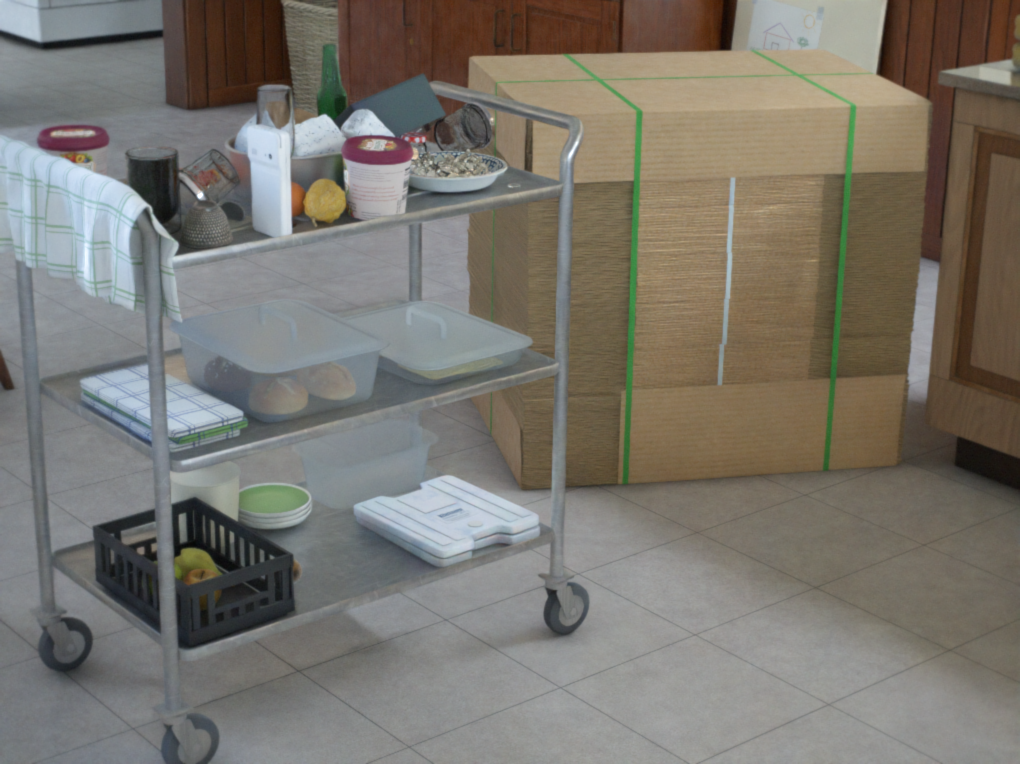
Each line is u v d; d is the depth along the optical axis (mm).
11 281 5619
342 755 3147
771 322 4192
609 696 3346
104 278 2805
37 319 5286
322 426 3048
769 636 3570
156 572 3056
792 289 4173
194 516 3331
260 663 3439
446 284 5660
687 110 3987
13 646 3485
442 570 3301
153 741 3179
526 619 3620
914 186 4158
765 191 4086
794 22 6166
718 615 3648
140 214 2744
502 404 4355
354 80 7359
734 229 4097
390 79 7175
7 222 3054
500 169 3225
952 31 5750
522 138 3990
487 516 3447
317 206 2983
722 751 3178
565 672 3426
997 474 4289
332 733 3212
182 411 3010
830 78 4340
